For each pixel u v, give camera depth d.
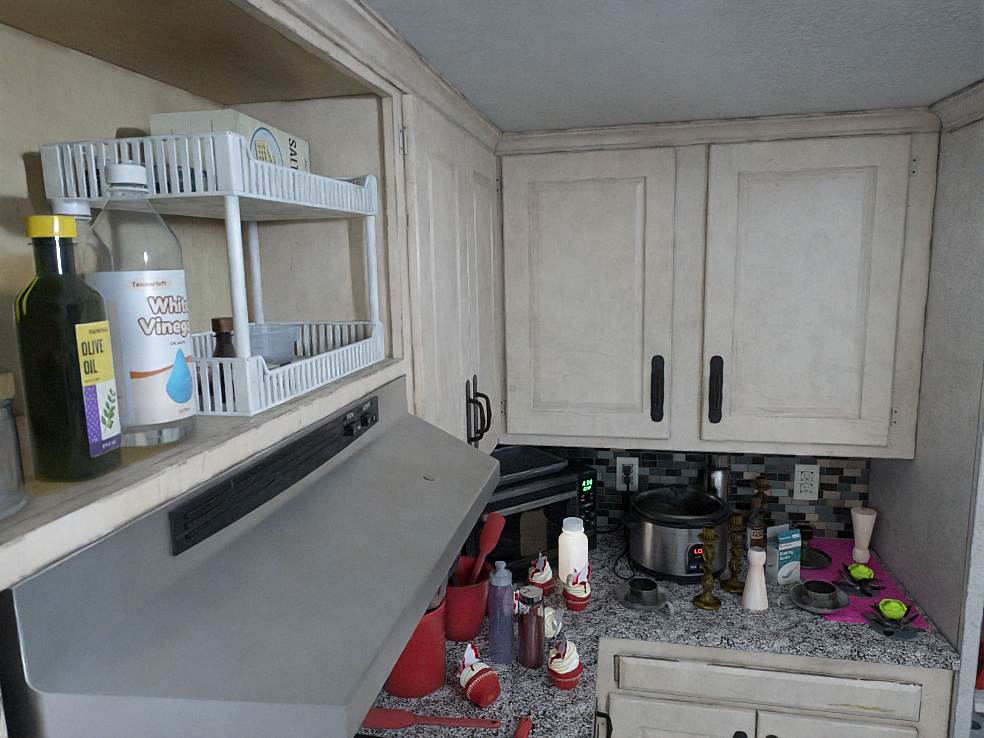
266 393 0.774
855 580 1.790
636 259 1.801
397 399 1.107
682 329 1.822
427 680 1.397
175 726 0.450
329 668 0.512
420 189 1.163
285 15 0.744
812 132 1.670
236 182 0.708
